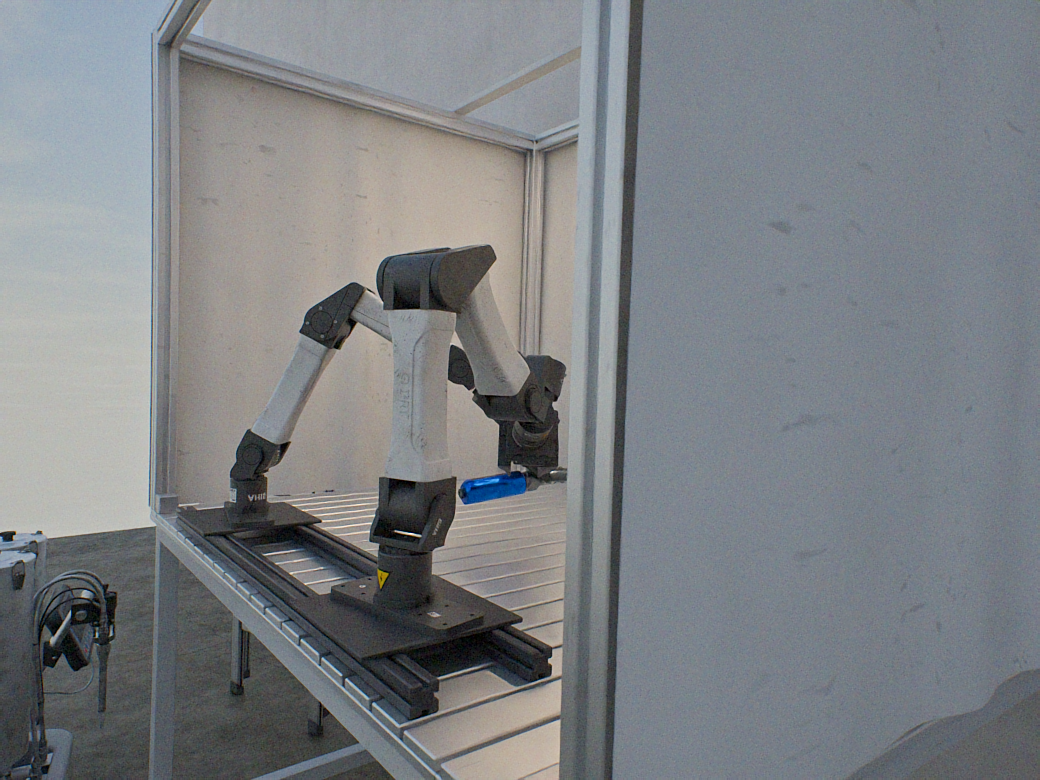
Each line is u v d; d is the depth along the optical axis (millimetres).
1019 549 786
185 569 3995
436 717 646
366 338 1787
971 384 679
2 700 1565
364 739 699
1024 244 740
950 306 661
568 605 445
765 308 474
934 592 666
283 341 1671
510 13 2396
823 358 514
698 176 431
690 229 429
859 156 534
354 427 1776
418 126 1858
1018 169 711
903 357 602
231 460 1603
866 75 535
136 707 2422
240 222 1598
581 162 437
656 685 431
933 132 618
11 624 1571
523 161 2076
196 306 1545
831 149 509
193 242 1539
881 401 580
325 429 1749
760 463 477
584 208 434
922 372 635
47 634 3041
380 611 786
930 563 662
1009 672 781
